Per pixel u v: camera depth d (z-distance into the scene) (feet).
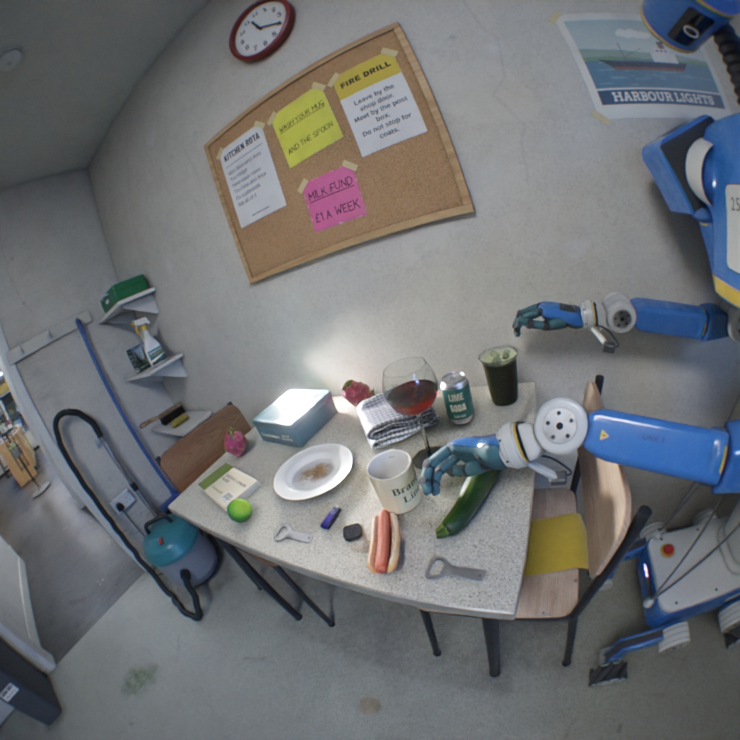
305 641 3.035
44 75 1.250
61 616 3.224
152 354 4.471
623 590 2.241
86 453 4.171
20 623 2.279
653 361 2.043
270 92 2.236
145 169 3.396
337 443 2.746
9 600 2.526
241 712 2.060
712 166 0.745
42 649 2.073
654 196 1.505
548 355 2.491
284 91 2.209
